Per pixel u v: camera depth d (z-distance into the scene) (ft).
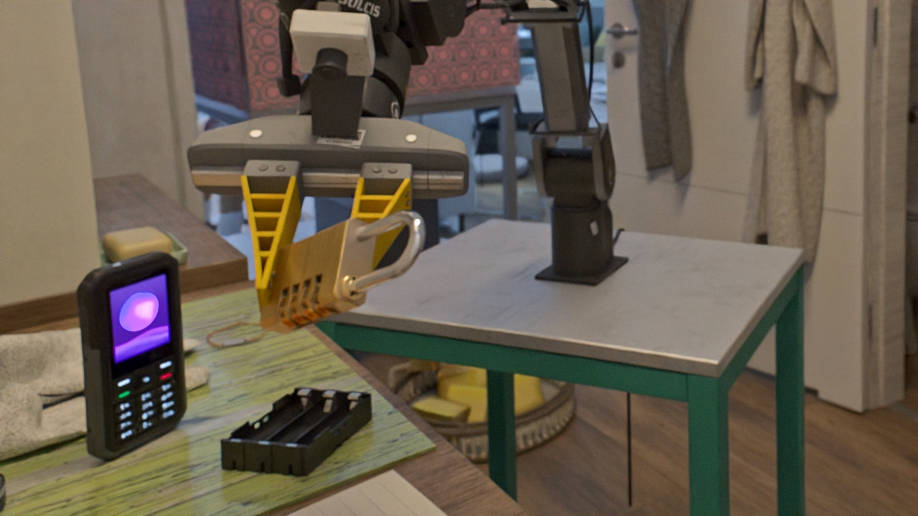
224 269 3.374
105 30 7.219
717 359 2.769
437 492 1.957
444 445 2.142
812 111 7.798
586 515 6.759
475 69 9.351
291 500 1.942
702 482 2.829
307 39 1.536
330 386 2.448
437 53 9.036
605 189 3.435
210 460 2.117
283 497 1.954
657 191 9.379
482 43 9.356
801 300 3.832
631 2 9.285
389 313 3.209
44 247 3.058
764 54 7.943
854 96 7.782
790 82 7.670
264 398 2.399
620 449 7.636
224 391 2.452
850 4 7.700
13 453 2.167
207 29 8.602
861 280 7.973
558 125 3.340
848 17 7.726
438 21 1.999
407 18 1.941
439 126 13.577
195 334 2.846
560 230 3.468
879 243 8.112
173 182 7.603
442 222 14.552
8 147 2.974
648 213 9.500
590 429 7.969
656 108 9.045
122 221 3.976
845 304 8.105
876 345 8.233
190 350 2.701
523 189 16.632
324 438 2.077
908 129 11.525
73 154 3.071
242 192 1.659
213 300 3.134
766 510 6.790
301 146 1.612
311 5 1.667
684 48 8.911
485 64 9.403
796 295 3.786
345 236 1.386
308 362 2.604
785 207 7.657
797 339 3.813
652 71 8.969
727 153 8.732
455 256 3.834
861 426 7.985
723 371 2.813
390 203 1.556
